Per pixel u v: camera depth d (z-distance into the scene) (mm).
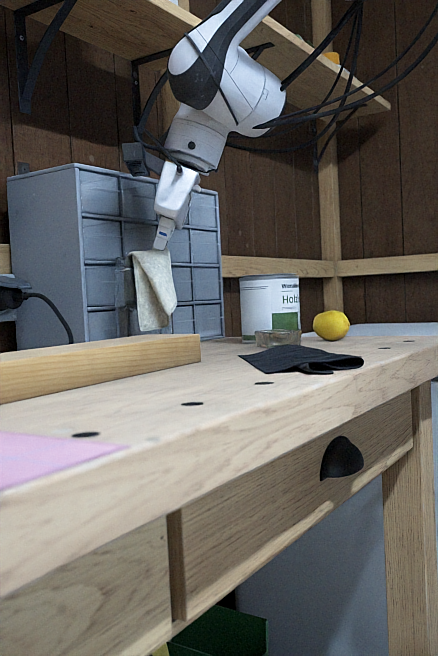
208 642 1244
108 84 1349
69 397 587
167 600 486
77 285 980
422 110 2093
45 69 1204
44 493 315
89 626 417
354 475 814
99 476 348
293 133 2090
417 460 1039
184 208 979
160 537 481
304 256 2143
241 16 796
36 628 380
